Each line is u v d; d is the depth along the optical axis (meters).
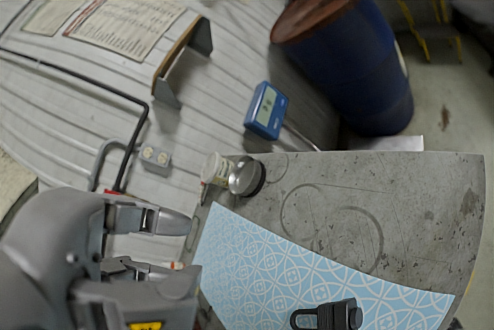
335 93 0.722
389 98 0.575
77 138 0.390
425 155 0.110
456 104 0.323
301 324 0.153
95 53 0.378
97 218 0.067
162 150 0.503
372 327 0.083
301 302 0.172
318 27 0.413
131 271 0.105
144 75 0.493
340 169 0.207
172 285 0.067
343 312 0.106
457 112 0.326
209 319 0.291
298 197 0.252
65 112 0.350
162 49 0.511
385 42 0.378
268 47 0.776
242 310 0.241
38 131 0.290
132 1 0.389
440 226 0.074
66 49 0.292
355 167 0.189
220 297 0.301
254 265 0.268
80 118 0.387
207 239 0.437
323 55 0.524
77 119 0.379
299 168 0.271
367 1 0.271
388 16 0.639
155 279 0.114
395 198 0.133
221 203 0.446
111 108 0.445
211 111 0.631
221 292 0.306
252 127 0.616
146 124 0.513
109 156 0.455
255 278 0.254
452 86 0.325
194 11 0.551
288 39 0.527
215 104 0.645
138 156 0.464
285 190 0.280
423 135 0.592
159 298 0.053
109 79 0.428
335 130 1.138
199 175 0.621
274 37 0.682
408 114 0.643
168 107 0.550
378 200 0.150
